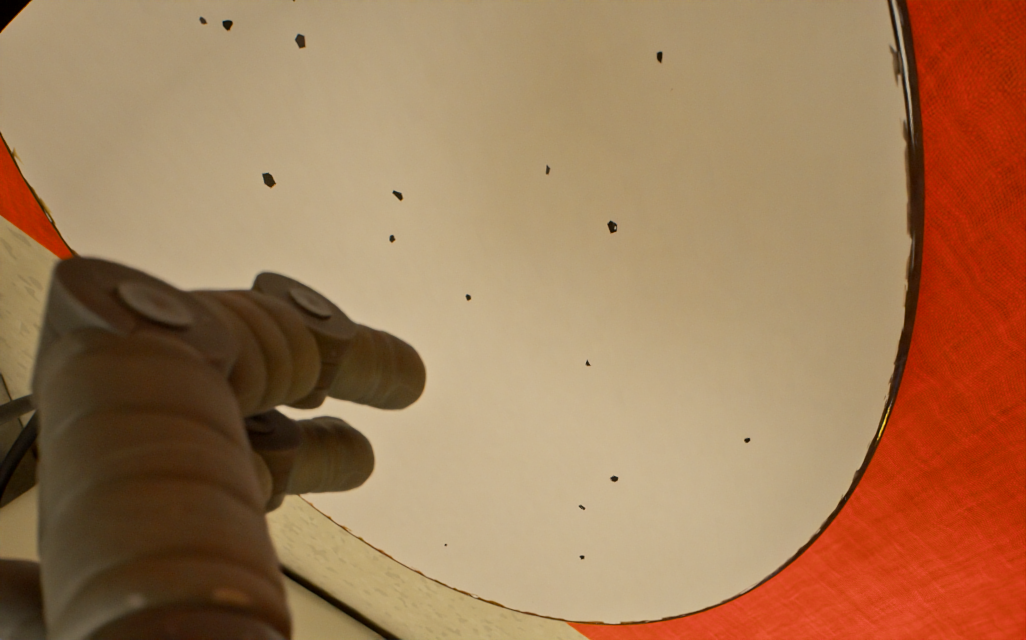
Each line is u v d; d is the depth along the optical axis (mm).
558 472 227
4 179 216
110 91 163
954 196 131
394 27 135
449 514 264
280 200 177
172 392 50
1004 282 140
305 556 370
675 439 197
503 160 148
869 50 101
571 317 175
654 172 139
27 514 319
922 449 180
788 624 265
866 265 128
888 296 129
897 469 188
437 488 256
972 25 111
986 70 115
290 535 355
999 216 131
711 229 144
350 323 82
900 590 227
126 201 187
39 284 256
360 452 93
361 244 179
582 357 185
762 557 204
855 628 252
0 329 290
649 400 189
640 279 160
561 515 244
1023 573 203
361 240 178
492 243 166
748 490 194
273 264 196
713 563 220
